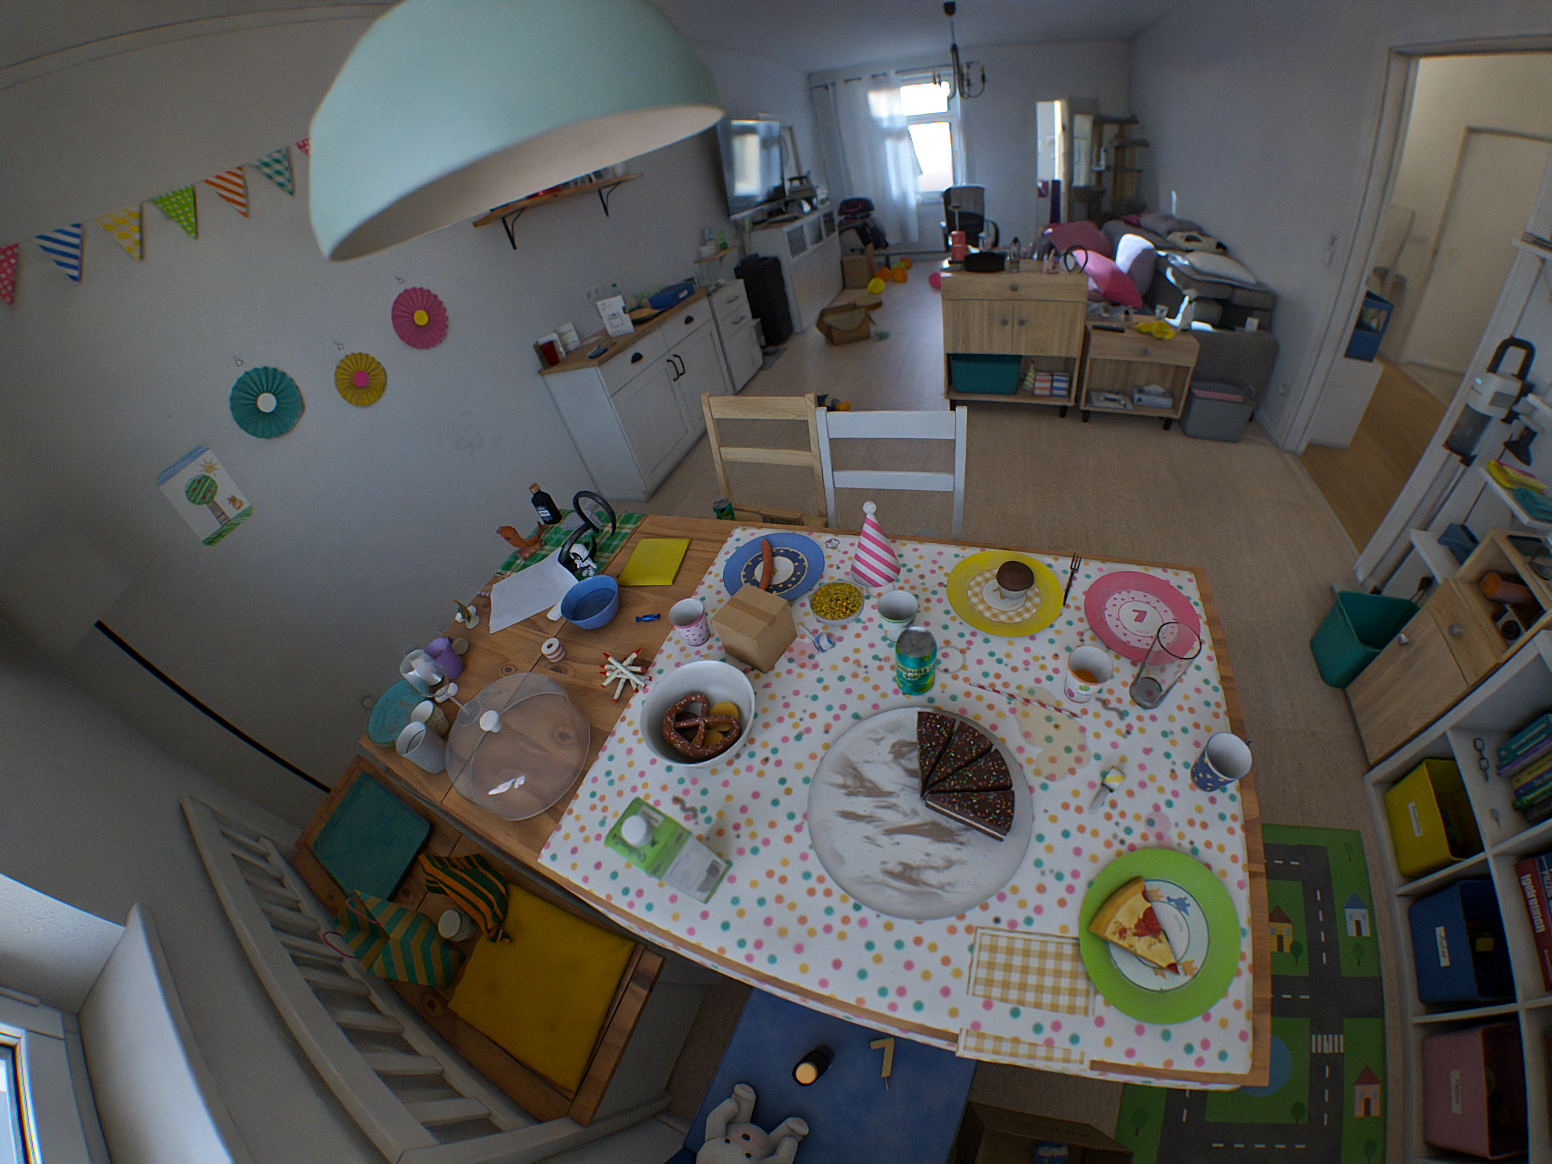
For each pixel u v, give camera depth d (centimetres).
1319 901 79.4
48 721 50.6
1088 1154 59.4
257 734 127.6
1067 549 192.5
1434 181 156.9
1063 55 369.8
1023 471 235.5
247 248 102.5
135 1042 22.2
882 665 86.3
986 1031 43.7
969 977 48.9
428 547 194.2
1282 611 143.5
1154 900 48.6
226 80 73.6
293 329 125.3
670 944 60.6
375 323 153.8
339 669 158.9
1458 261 174.4
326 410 143.6
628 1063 71.9
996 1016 44.6
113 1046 20.9
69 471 68.5
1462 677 64.7
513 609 119.3
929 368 343.4
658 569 116.6
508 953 80.0
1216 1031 34.8
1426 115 139.5
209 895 58.5
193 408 100.2
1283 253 180.1
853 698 82.8
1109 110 394.0
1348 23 78.0
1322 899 79.3
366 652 169.9
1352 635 106.3
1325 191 133.2
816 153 538.7
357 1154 29.9
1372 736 94.3
